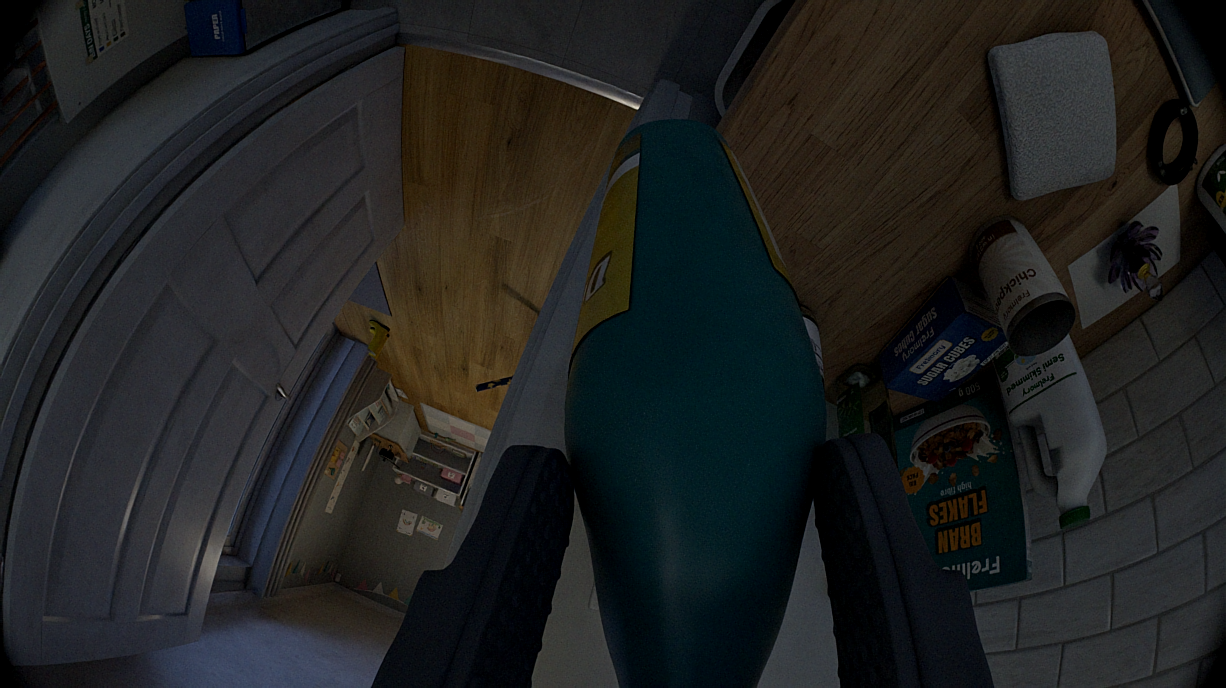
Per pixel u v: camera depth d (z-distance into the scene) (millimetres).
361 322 2599
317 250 1058
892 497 51
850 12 153
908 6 129
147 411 463
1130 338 185
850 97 206
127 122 298
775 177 284
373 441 3878
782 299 86
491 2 783
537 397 375
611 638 69
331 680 1430
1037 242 214
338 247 1177
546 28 850
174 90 387
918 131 202
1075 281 212
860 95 201
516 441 350
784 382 71
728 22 742
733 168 137
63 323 197
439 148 1275
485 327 2269
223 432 792
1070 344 225
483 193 1438
